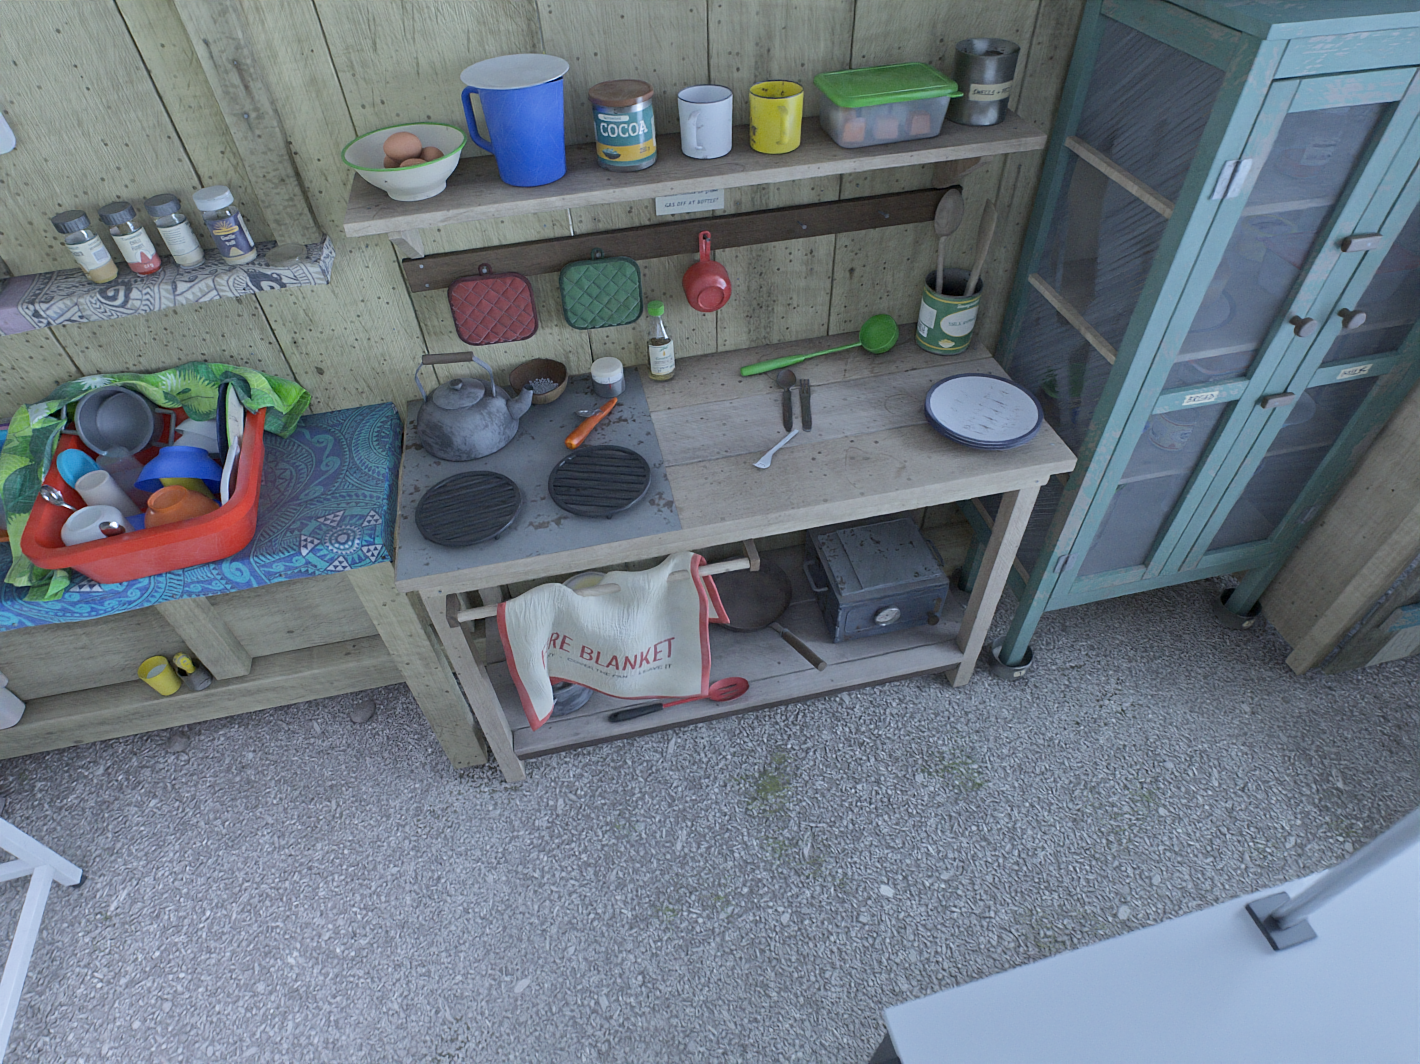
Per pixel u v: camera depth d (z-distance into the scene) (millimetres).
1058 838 1835
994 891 1760
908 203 1590
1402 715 2013
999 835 1845
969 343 1738
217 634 1957
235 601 1959
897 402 1621
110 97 1204
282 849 1881
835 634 2002
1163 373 1472
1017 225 1706
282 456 1571
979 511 2148
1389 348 1578
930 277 1702
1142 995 968
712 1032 1593
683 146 1334
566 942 1720
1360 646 1990
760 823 1887
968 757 1983
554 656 1535
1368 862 858
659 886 1795
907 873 1794
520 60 1243
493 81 1194
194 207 1339
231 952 1727
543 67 1225
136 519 1385
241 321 1495
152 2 1135
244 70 1185
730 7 1300
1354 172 1259
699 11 1294
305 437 1609
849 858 1822
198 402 1503
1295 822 1836
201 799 1977
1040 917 1718
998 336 1912
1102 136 1433
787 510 1418
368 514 1447
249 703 2116
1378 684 2077
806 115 1449
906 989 1633
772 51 1361
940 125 1394
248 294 1462
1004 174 1616
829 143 1355
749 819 1895
